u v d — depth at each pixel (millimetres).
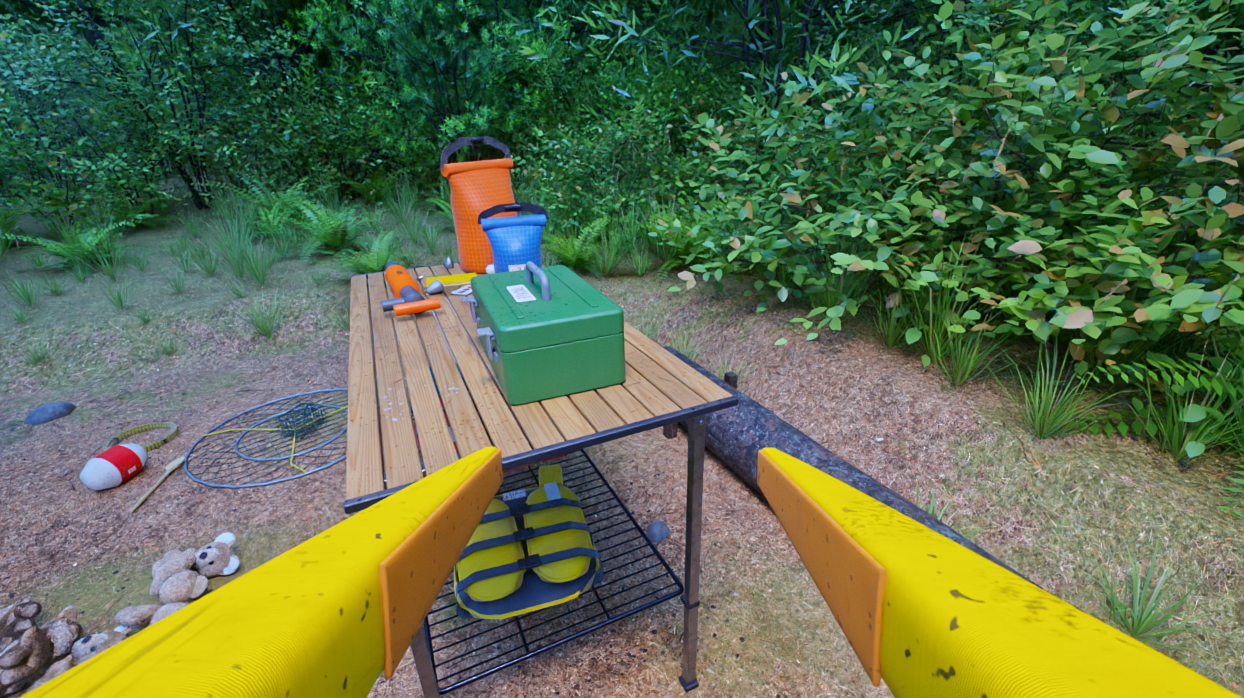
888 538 88
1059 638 60
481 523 1129
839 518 99
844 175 2544
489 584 980
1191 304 1341
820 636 1232
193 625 63
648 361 956
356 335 1133
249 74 6730
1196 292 1243
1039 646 58
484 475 136
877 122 2398
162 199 5623
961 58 2135
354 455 707
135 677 53
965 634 63
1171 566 1158
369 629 78
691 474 914
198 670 55
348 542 87
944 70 2211
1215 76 1510
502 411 804
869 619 82
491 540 1069
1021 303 1564
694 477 911
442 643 1249
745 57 4994
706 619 1285
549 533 1092
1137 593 1166
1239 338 1619
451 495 113
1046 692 52
